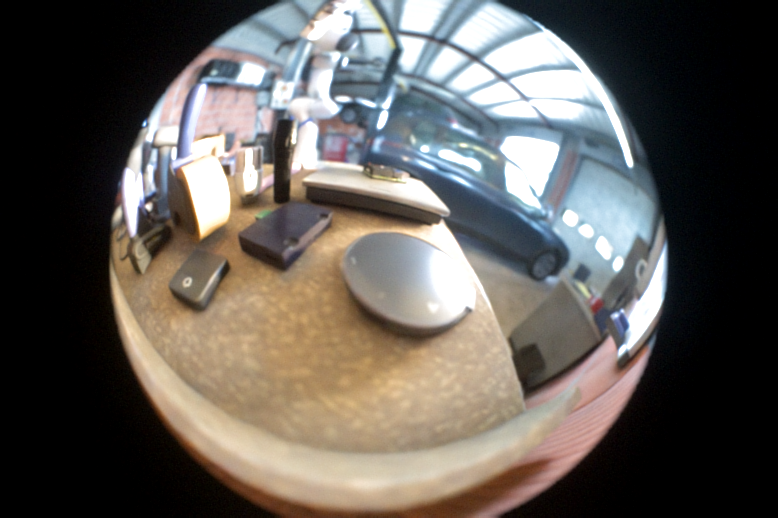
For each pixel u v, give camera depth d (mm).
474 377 109
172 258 90
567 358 559
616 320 80
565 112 1691
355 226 244
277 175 213
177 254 97
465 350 129
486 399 92
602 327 370
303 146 704
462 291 156
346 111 4747
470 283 209
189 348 53
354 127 8439
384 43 2488
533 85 1762
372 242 178
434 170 1823
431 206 279
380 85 2732
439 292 143
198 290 80
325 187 245
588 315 503
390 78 2709
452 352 126
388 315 115
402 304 125
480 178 1781
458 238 2556
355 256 155
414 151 1774
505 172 1684
